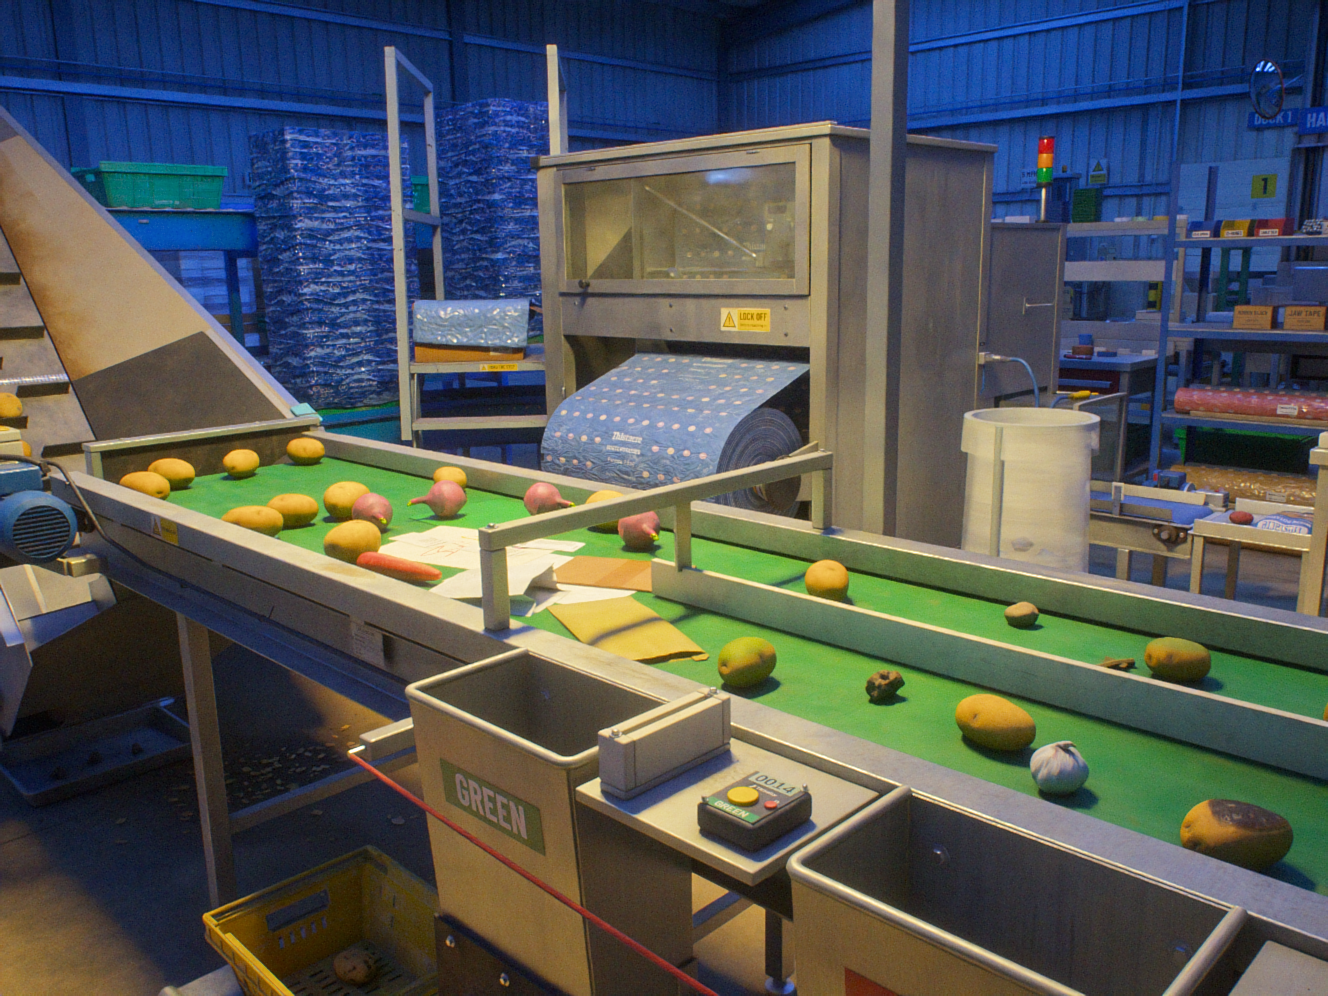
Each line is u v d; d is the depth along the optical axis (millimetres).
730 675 1235
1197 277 8739
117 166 5023
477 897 1139
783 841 855
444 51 15948
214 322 3499
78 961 2133
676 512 1531
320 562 1640
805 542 1777
